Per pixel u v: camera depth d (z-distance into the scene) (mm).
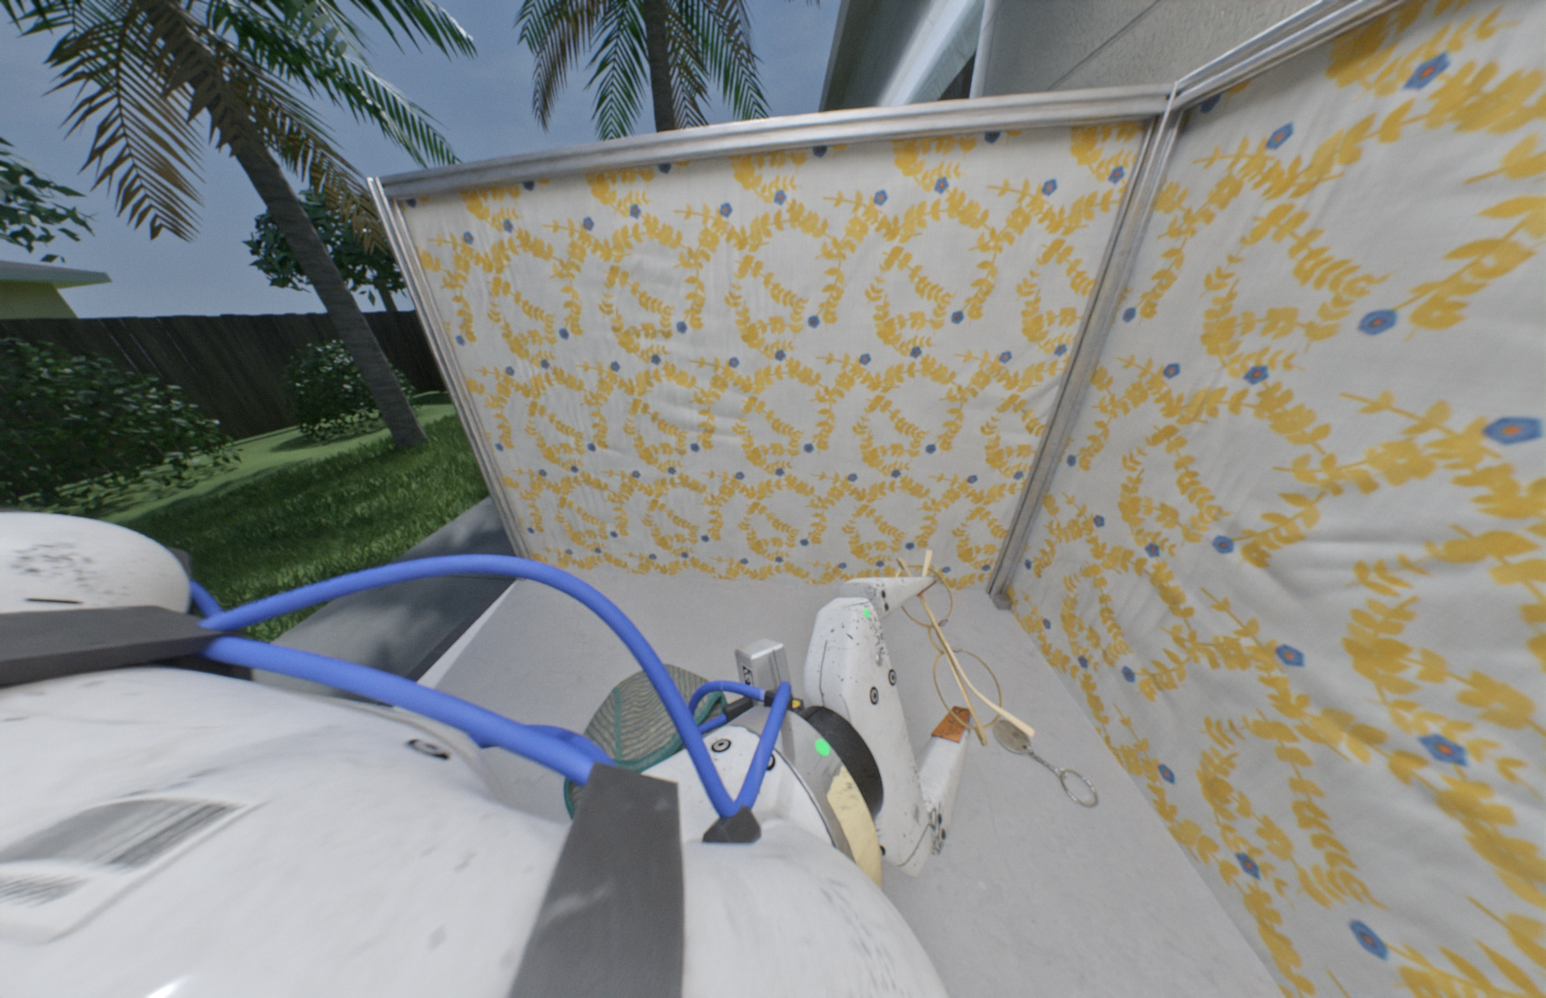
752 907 52
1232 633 252
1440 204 166
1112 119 297
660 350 451
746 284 404
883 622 515
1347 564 198
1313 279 212
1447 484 165
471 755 75
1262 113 234
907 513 512
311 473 3530
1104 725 356
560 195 385
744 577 609
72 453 3454
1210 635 266
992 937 246
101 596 110
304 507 2783
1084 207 332
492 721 69
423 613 1707
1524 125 144
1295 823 214
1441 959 160
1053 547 437
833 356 427
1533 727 141
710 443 502
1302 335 217
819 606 550
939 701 406
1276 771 225
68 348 3549
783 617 534
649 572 633
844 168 344
